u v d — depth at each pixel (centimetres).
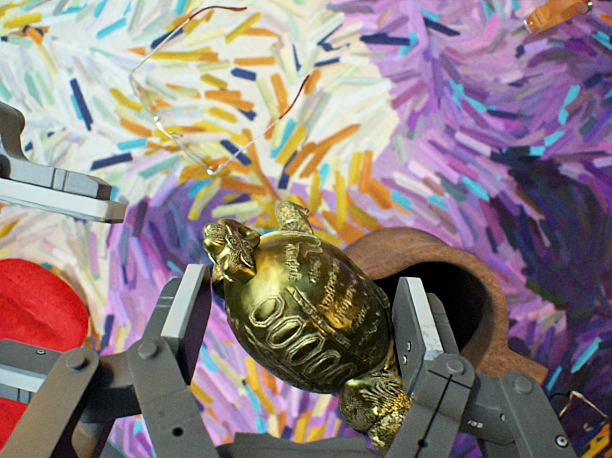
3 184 12.3
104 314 44.1
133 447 44.2
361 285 14.5
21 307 38.6
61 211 12.6
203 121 44.3
